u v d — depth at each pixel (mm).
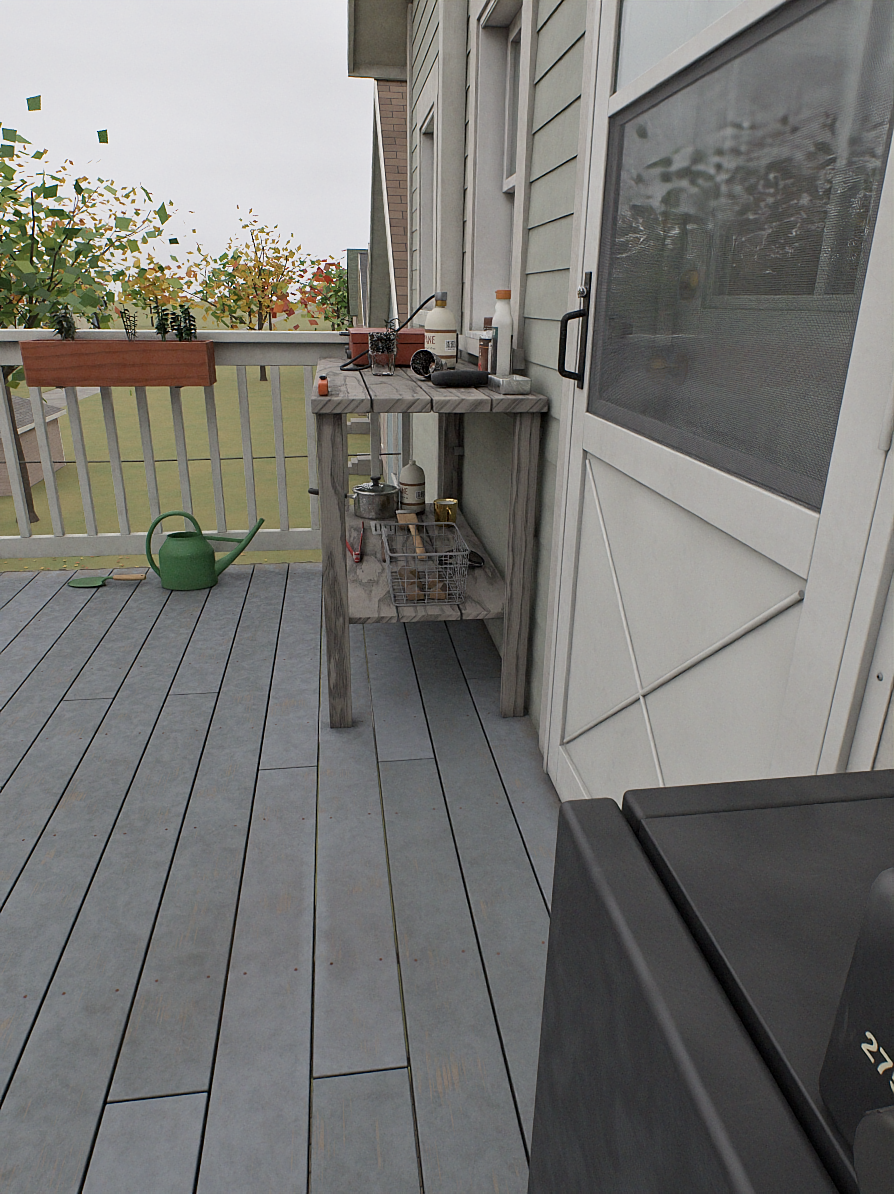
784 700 829
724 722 984
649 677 1221
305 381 2959
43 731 1982
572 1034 264
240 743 1944
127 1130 1033
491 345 1970
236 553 2995
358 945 1340
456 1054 1147
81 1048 1145
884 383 659
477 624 2686
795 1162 156
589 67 1391
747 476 899
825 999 191
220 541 3132
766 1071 176
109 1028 1178
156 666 2342
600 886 232
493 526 2497
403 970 1291
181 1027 1182
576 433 1509
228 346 2872
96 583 2999
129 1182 971
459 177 2758
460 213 2801
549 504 1815
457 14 2579
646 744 1243
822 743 766
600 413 1381
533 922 1396
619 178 1293
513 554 1917
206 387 2914
